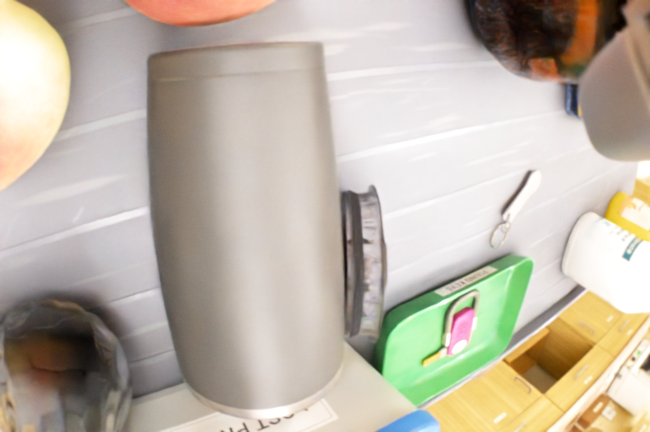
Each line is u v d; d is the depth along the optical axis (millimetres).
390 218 286
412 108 256
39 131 115
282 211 145
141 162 193
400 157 268
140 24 165
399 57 236
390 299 323
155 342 238
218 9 126
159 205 151
